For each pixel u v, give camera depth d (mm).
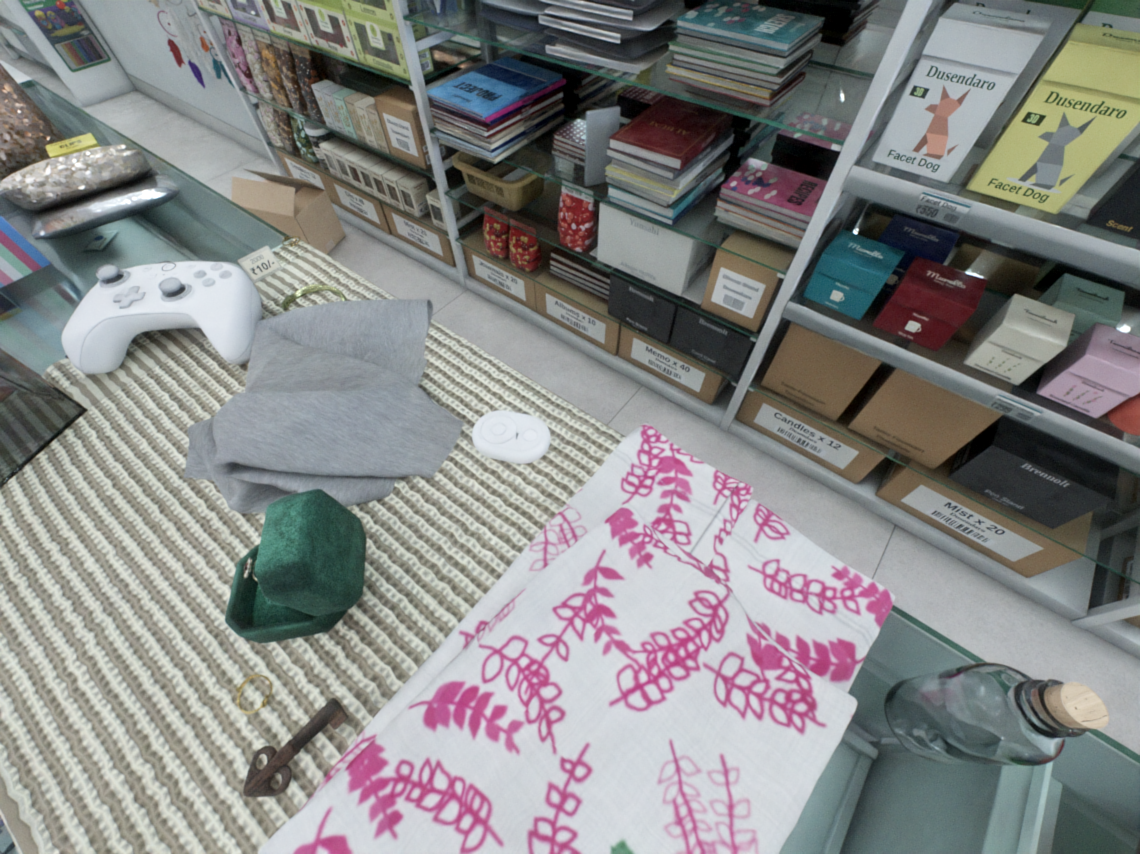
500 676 260
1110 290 855
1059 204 678
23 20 2477
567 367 1584
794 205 964
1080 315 836
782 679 261
